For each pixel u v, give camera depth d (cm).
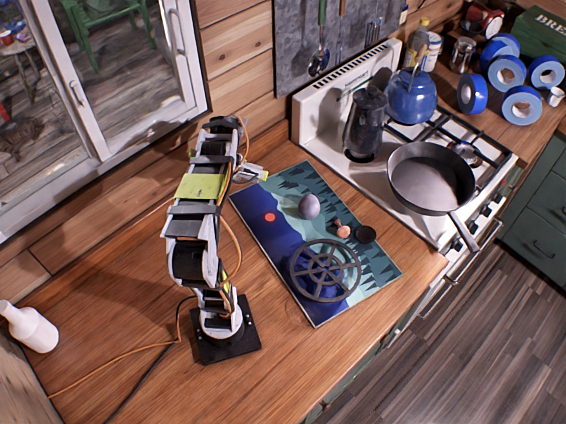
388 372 178.3
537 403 166.4
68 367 91.8
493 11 160.7
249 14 92.2
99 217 98.0
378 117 115.6
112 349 94.8
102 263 105.5
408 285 104.4
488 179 122.1
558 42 147.3
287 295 103.2
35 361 92.2
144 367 92.5
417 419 166.0
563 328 186.6
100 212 97.3
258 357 94.3
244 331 96.3
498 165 123.5
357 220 115.5
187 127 101.9
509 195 179.5
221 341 90.8
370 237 110.6
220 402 88.3
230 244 111.7
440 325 190.4
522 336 185.5
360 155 130.0
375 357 182.4
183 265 61.5
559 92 145.2
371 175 126.3
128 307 101.1
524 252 197.4
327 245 110.9
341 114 139.2
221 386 90.4
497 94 149.7
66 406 86.5
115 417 85.7
